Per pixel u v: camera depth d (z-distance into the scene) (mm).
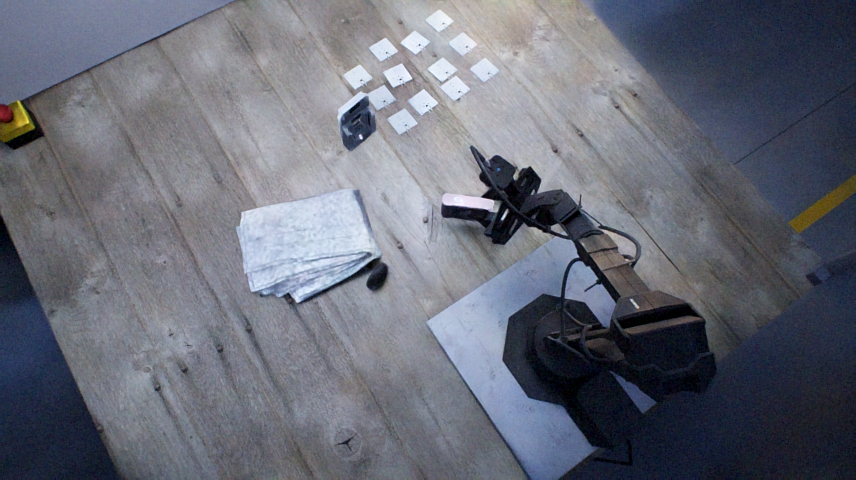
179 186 1176
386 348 1073
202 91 1257
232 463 996
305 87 1268
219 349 1064
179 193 1171
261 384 1044
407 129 1233
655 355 630
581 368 976
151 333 1070
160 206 1160
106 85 1255
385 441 1016
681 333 634
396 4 1356
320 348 1070
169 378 1043
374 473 997
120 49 1275
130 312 1083
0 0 1037
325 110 1249
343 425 1023
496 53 1316
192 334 1072
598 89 1289
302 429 1019
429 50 1313
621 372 725
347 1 1355
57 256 1117
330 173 1197
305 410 1030
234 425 1018
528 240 1157
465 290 1117
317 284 1095
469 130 1243
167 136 1216
